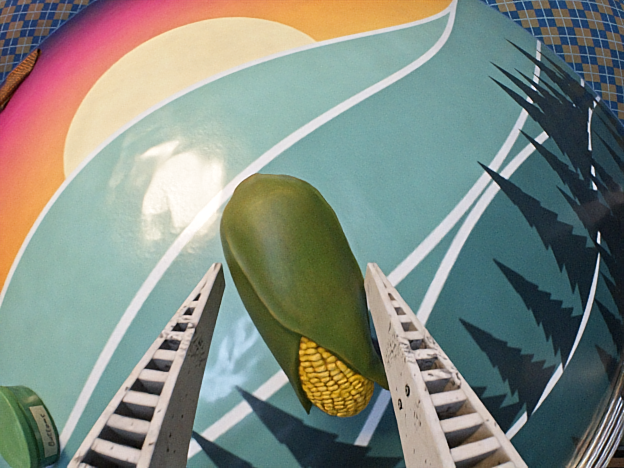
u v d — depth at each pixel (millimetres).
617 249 240
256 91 282
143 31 330
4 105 298
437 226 239
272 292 113
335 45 312
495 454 51
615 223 252
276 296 112
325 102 278
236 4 347
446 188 251
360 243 232
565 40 328
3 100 285
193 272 221
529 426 181
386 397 195
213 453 177
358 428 187
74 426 171
